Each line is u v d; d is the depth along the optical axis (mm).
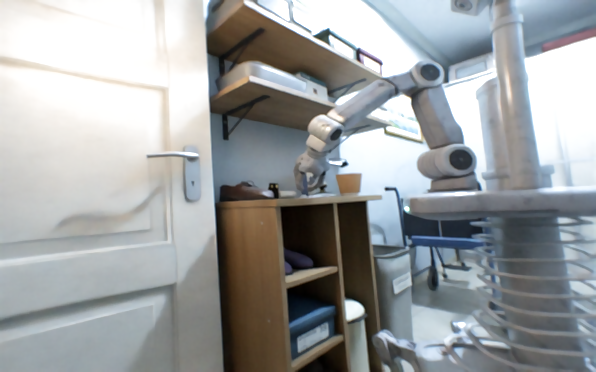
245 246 848
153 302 736
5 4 645
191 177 816
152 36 813
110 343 675
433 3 2303
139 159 752
